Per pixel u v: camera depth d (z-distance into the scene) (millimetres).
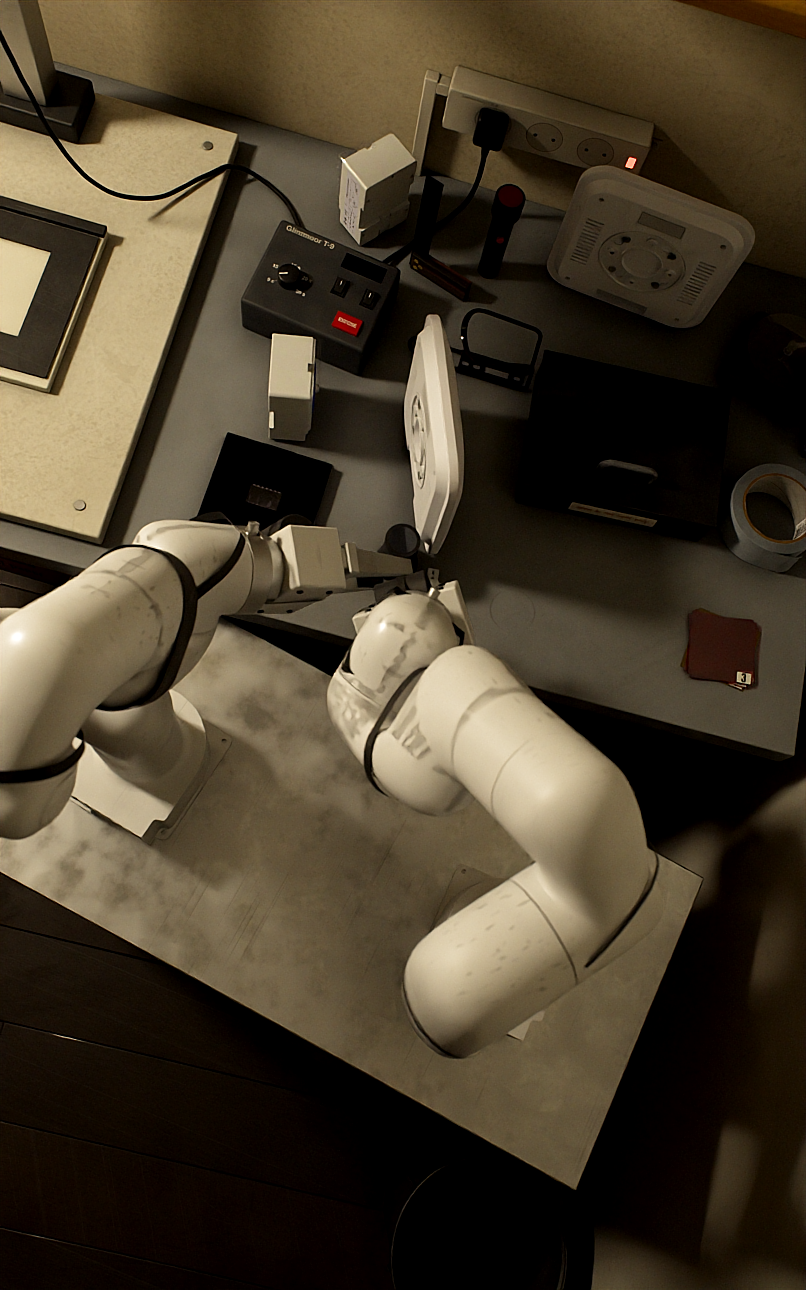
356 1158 1754
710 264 1188
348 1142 1759
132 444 1173
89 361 1191
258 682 1193
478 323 1292
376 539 1198
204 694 1182
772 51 1083
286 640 1381
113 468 1159
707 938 1401
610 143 1192
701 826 1524
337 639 1174
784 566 1229
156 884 1120
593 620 1203
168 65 1286
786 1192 1051
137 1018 1771
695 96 1153
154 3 1206
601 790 646
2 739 671
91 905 1107
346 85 1250
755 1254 1079
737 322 1337
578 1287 1540
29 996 1761
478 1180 1763
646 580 1225
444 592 918
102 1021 1763
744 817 1383
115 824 1132
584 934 684
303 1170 1739
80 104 1246
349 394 1244
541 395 1217
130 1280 1667
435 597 891
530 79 1182
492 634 1184
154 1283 1670
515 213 1193
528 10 1103
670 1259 1267
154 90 1329
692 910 1477
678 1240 1259
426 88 1209
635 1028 1140
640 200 1141
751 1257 1085
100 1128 1720
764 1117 1131
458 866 1159
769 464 1235
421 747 744
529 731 686
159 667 805
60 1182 1692
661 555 1236
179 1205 1704
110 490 1152
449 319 1288
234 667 1194
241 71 1267
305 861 1145
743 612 1229
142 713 891
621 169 1132
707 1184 1222
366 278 1226
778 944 1200
